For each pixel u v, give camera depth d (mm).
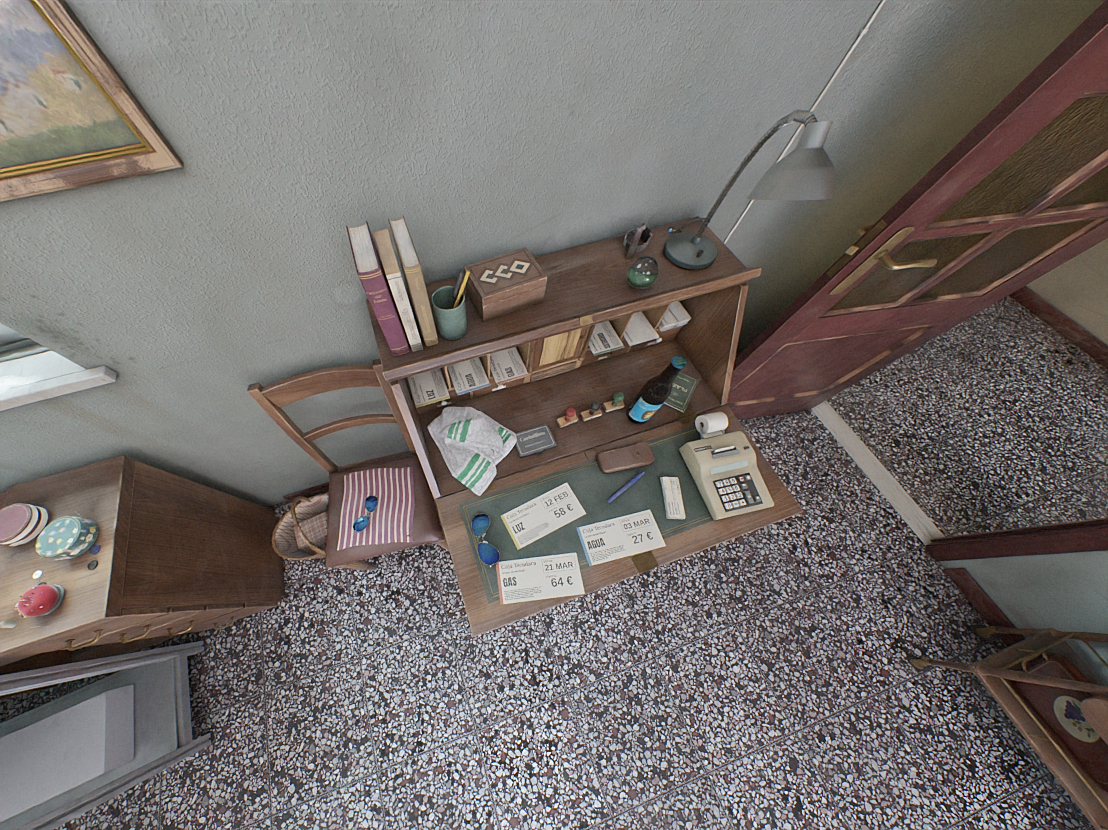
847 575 1519
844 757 1265
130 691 1248
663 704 1339
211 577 1133
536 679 1380
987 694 1335
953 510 1629
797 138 828
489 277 744
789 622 1448
